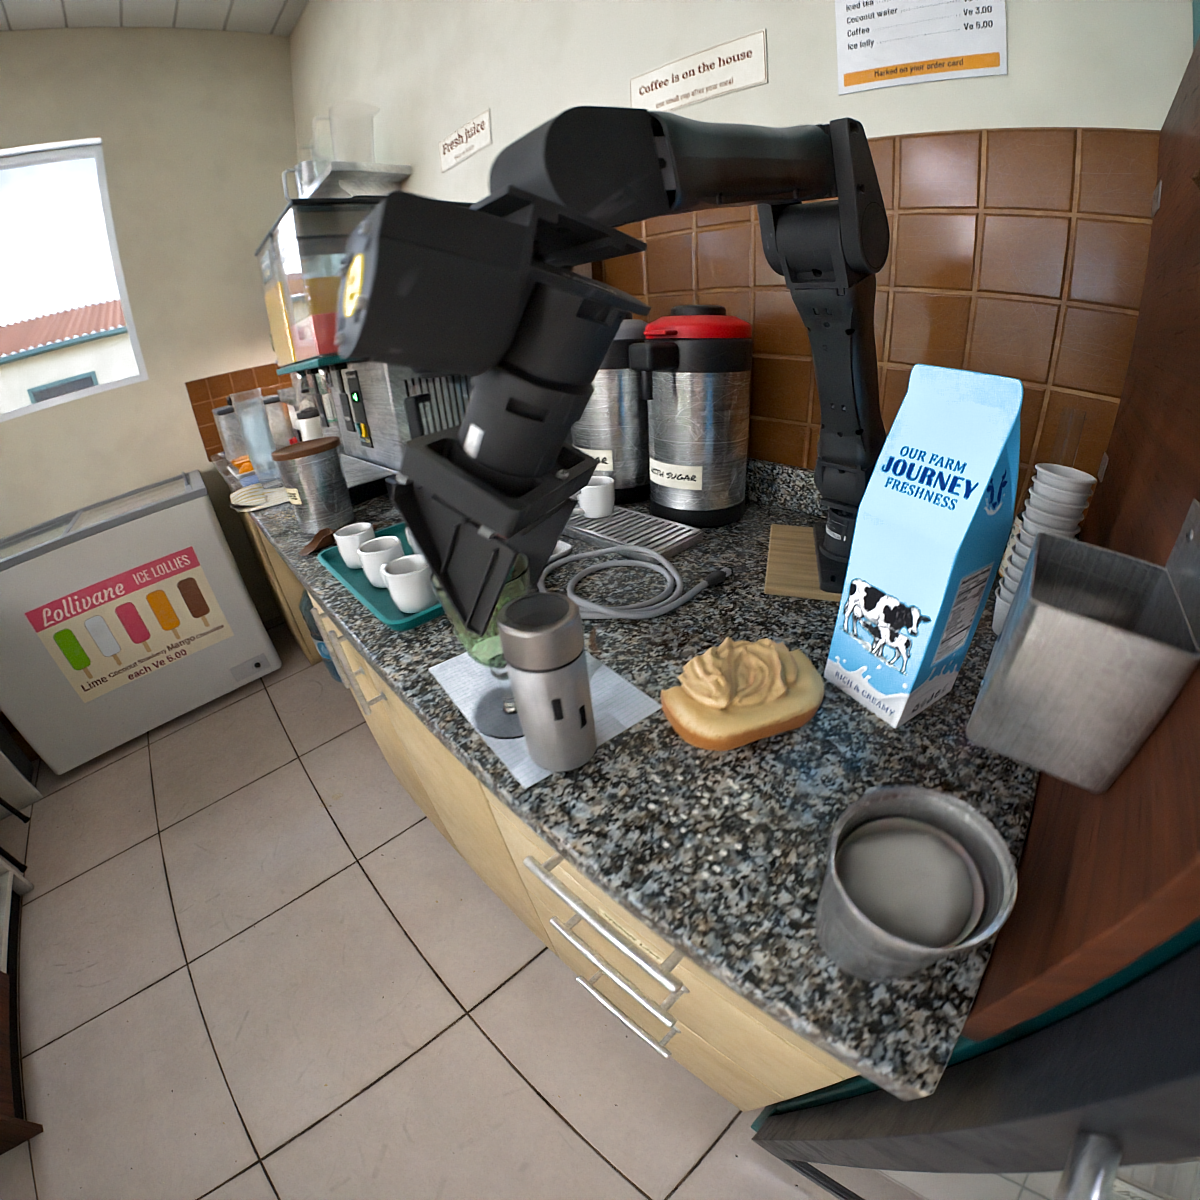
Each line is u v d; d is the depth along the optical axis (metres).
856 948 0.174
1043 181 0.360
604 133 0.174
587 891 0.427
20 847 0.924
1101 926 0.113
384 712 0.794
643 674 0.422
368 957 0.873
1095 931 0.115
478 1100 0.631
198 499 1.378
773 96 0.499
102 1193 0.307
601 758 0.339
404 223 0.139
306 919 0.936
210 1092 0.546
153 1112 0.475
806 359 0.661
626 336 0.671
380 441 0.986
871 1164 0.226
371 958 0.872
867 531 0.323
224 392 1.722
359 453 1.116
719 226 0.646
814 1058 0.272
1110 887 0.122
